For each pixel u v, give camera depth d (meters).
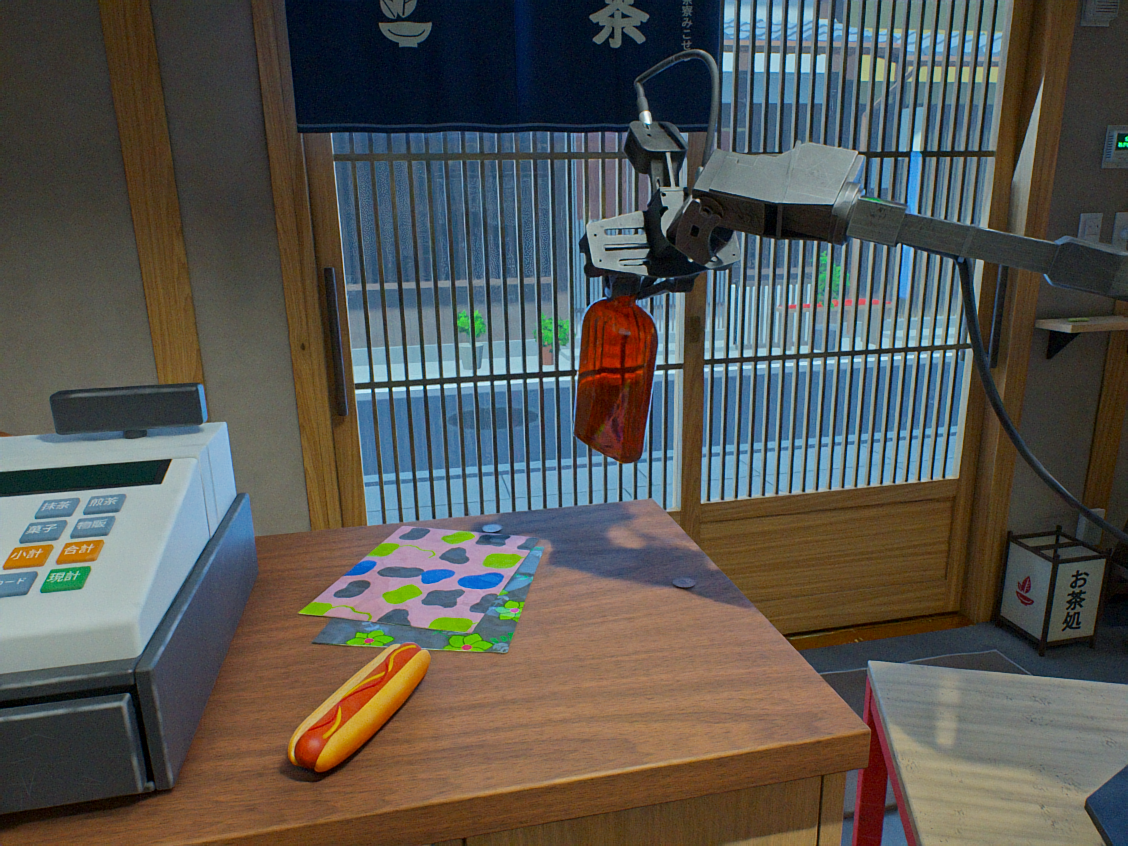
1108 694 0.744
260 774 0.544
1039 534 2.411
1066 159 2.158
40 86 1.629
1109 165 2.185
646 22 1.760
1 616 0.502
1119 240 2.250
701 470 2.197
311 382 1.887
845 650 2.360
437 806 0.516
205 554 0.670
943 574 2.522
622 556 0.882
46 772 0.487
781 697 0.617
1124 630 2.434
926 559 2.493
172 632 0.544
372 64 1.685
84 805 0.519
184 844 0.486
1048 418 2.364
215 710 0.618
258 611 0.776
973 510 2.463
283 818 0.503
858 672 2.222
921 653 2.334
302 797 0.521
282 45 1.696
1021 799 0.614
